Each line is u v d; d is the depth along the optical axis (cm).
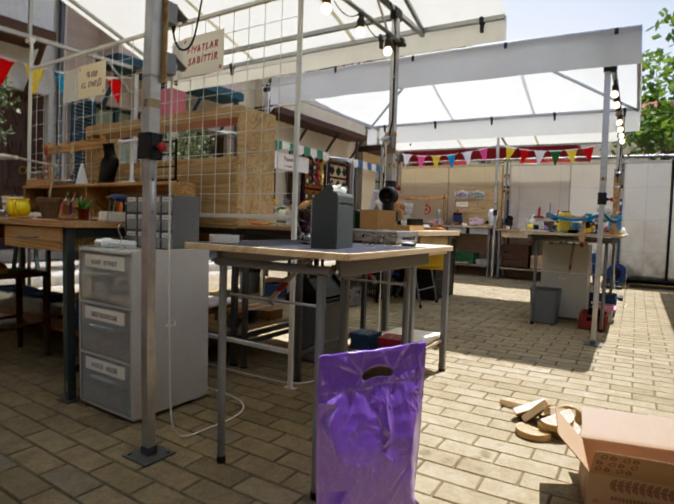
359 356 118.9
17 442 161.4
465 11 305.6
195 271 202.8
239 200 252.7
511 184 793.6
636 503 124.3
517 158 786.7
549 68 332.1
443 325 261.0
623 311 472.5
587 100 517.5
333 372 115.7
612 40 311.3
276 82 455.7
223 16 355.7
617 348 322.5
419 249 160.3
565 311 423.2
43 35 622.3
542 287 421.7
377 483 120.1
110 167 273.4
